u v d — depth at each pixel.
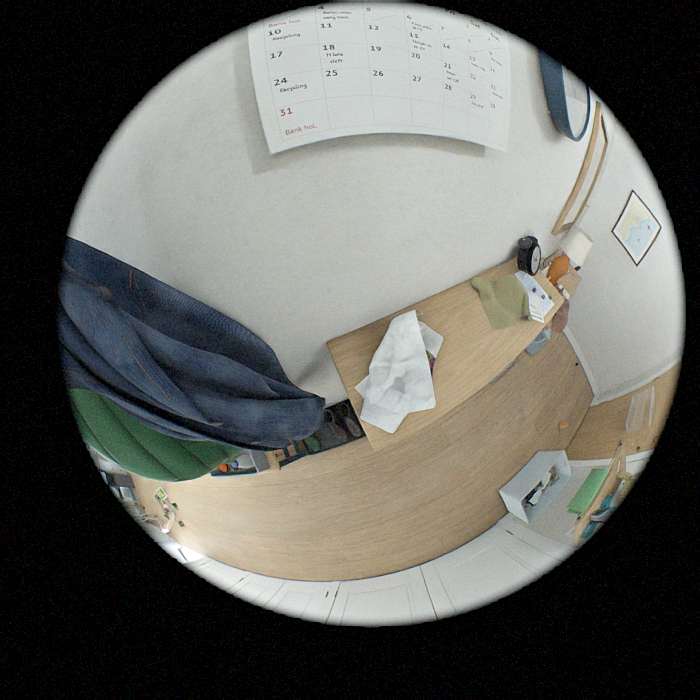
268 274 0.205
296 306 0.276
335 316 0.348
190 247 0.119
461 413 1.145
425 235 0.273
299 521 0.695
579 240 0.440
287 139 0.088
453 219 0.266
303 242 0.195
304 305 0.283
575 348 1.218
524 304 0.387
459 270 0.424
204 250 0.133
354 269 0.270
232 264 0.166
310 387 0.660
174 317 0.133
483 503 0.697
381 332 0.415
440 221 0.259
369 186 0.171
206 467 0.181
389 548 0.555
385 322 0.427
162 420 0.077
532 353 1.281
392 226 0.233
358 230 0.216
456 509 0.719
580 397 0.948
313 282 0.254
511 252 0.493
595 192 0.437
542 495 0.457
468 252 0.372
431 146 0.146
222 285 0.178
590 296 0.926
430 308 0.441
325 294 0.286
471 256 0.393
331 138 0.111
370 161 0.146
